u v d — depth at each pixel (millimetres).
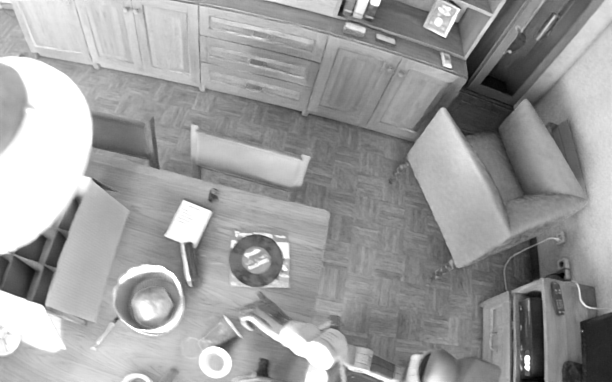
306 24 1850
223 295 1109
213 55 2091
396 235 2179
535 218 1534
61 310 765
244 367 1021
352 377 1524
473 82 2241
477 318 2026
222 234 1199
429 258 2151
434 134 1808
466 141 1659
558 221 1687
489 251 1591
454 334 1955
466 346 1933
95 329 974
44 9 1853
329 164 2317
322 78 2120
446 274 2123
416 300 2012
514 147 1963
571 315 1521
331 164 2320
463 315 2019
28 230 362
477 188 1587
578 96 2119
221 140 1230
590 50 2028
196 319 1058
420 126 2336
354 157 2380
